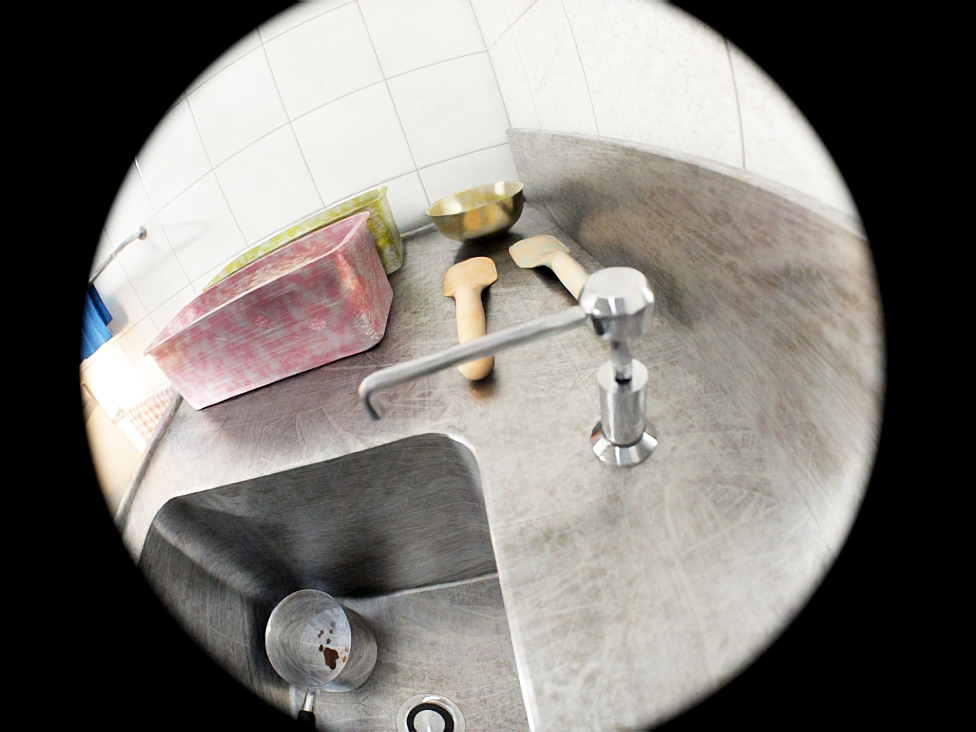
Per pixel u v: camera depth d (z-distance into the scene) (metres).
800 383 0.140
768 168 0.129
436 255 0.573
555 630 0.147
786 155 0.112
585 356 0.297
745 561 0.138
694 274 0.221
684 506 0.177
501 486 0.226
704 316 0.225
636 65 0.190
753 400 0.189
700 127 0.167
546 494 0.212
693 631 0.122
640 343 0.290
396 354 0.378
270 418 0.355
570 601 0.158
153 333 0.719
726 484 0.176
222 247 0.654
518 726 0.266
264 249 0.619
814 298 0.116
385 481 0.310
